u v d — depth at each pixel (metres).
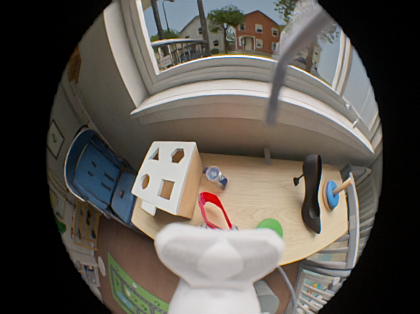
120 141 0.566
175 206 0.180
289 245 0.171
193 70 0.273
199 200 0.219
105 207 0.367
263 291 0.239
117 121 0.379
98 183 0.365
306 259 0.315
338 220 0.116
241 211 0.261
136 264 0.490
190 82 0.308
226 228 0.242
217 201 0.240
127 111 0.320
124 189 0.503
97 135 0.383
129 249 0.578
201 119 0.324
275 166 0.315
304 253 0.134
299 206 0.224
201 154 0.387
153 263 0.541
